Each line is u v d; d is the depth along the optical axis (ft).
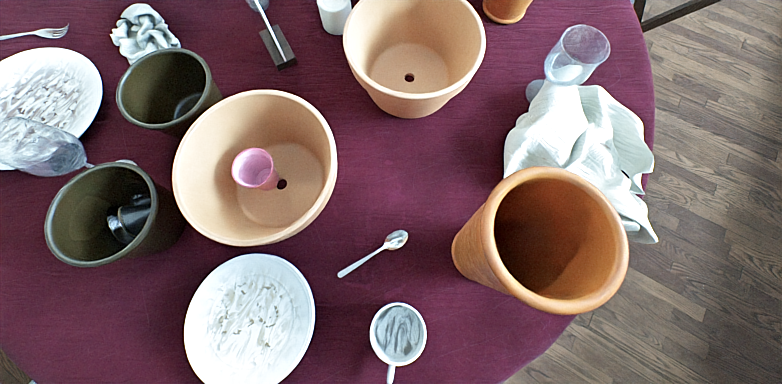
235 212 1.965
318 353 1.832
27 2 2.609
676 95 5.168
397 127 2.273
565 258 1.355
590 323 4.133
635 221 1.826
